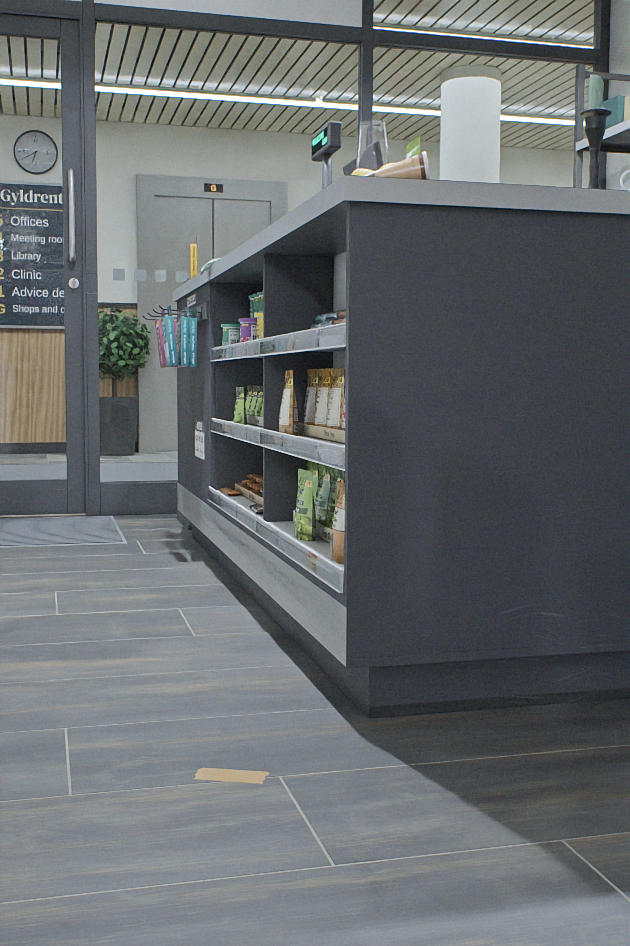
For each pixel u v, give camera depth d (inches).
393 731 70.77
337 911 46.68
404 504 71.56
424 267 70.57
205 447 131.17
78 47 176.85
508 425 72.99
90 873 50.17
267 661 88.35
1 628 99.68
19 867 50.75
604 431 74.85
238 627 100.53
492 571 73.57
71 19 176.22
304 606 82.38
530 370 73.07
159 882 49.30
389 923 45.66
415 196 69.45
